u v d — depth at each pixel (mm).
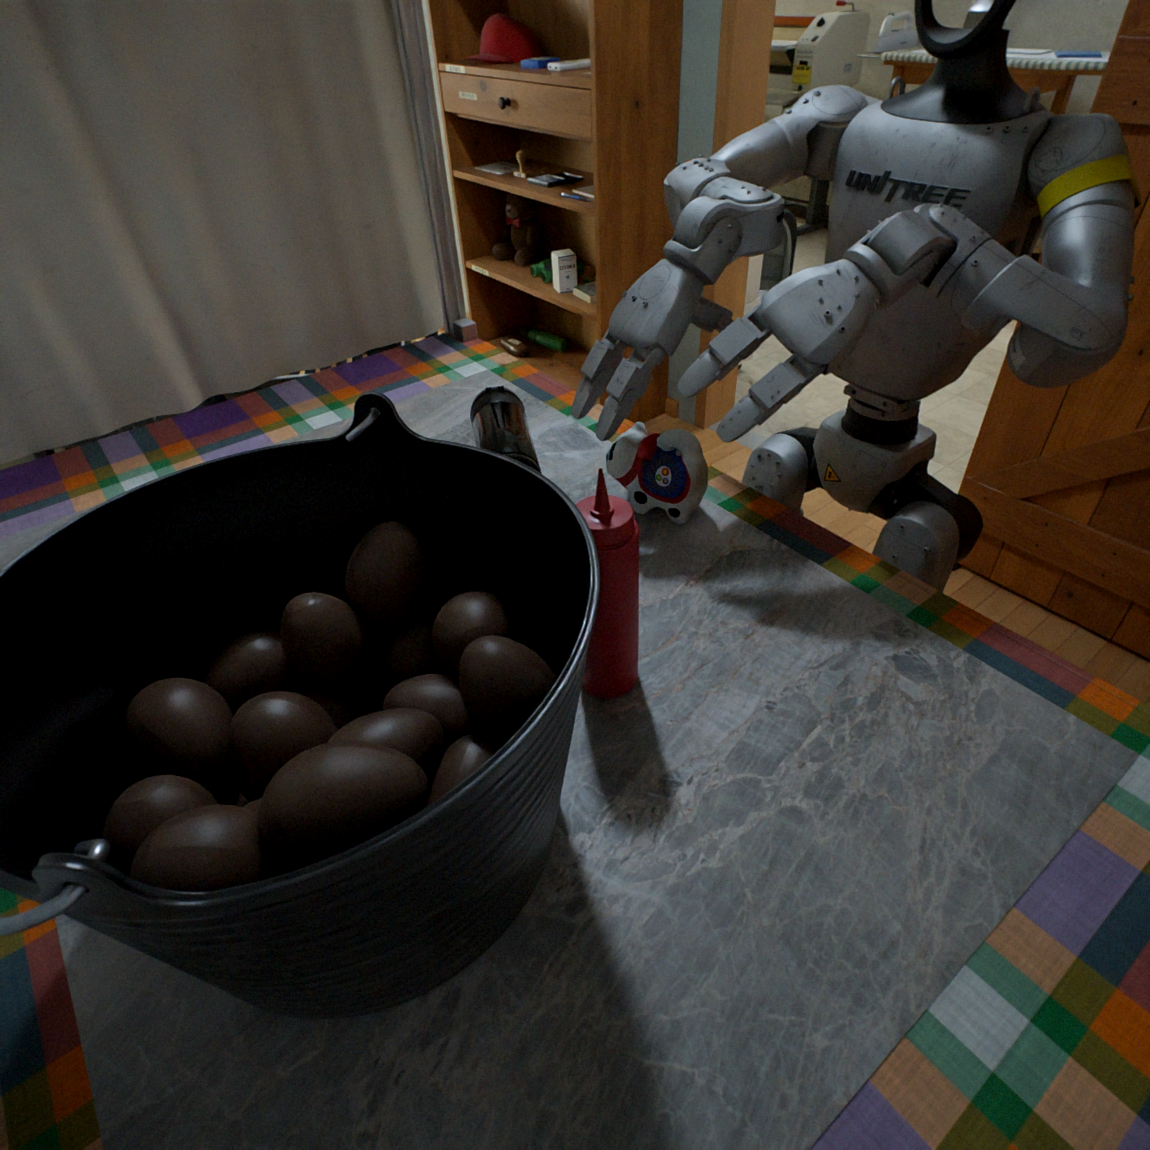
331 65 961
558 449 925
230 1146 388
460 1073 409
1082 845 498
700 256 671
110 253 908
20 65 785
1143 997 426
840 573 722
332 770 334
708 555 751
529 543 490
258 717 425
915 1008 425
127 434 1003
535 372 1103
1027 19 3180
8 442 949
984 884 479
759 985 438
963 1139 379
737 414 641
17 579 409
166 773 443
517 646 451
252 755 420
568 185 2269
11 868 307
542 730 325
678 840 511
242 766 424
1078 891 474
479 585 547
